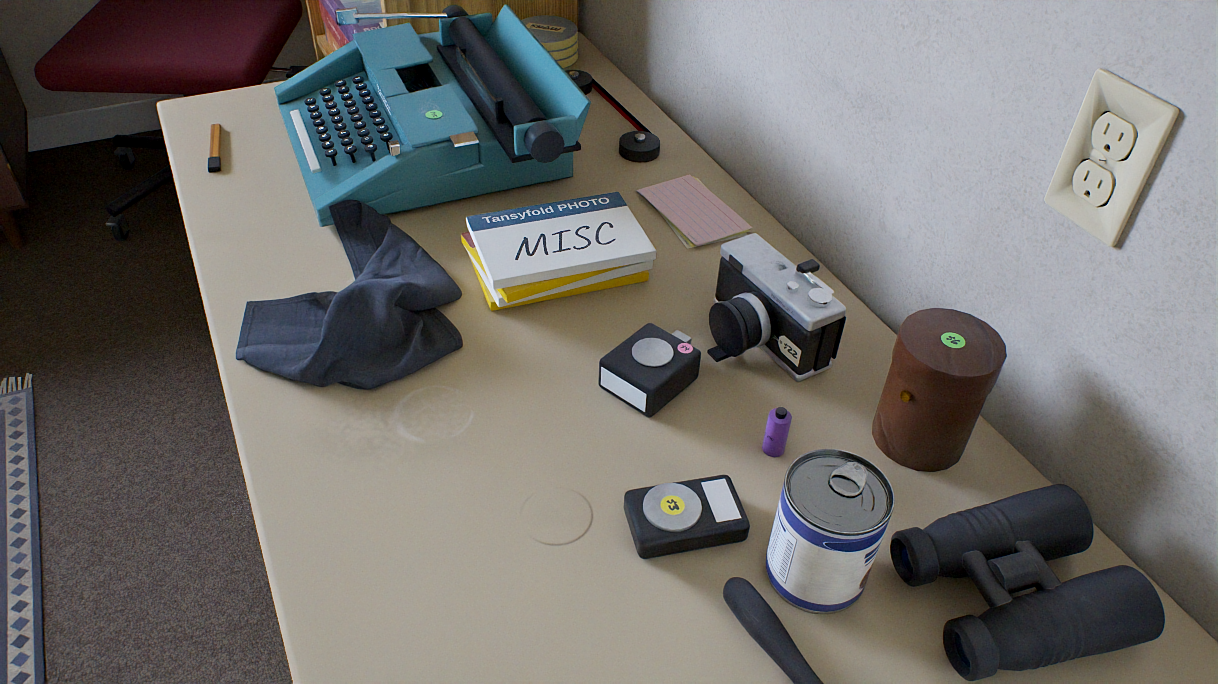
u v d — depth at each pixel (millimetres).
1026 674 661
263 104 1247
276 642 1472
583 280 950
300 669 647
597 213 992
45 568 1561
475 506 757
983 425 842
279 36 2145
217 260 990
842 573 656
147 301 2083
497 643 666
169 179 2268
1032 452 837
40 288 2106
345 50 1211
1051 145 730
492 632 673
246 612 1510
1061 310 764
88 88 1993
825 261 1051
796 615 691
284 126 1205
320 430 814
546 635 672
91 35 2068
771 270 879
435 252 1012
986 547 690
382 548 724
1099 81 671
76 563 1570
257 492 761
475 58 1112
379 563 714
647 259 949
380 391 852
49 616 1495
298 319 921
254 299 944
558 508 758
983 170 801
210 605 1518
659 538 710
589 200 1010
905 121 873
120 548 1595
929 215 877
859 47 904
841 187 989
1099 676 661
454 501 760
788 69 1019
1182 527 713
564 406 844
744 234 1053
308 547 723
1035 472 802
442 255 1008
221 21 2143
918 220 893
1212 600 706
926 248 893
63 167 2484
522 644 666
